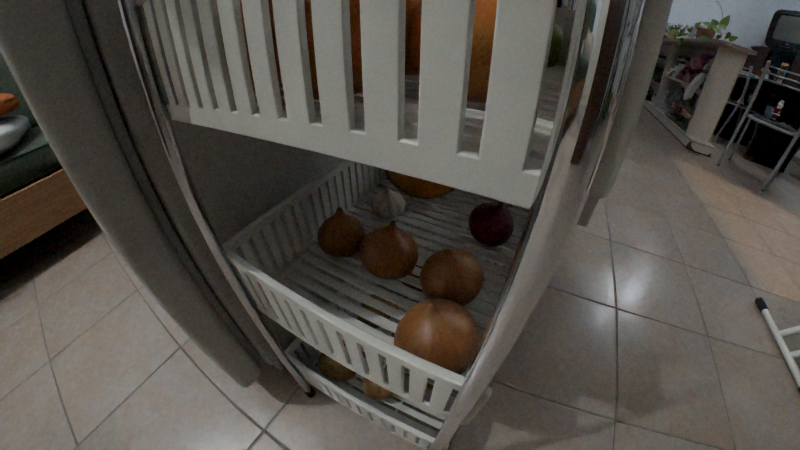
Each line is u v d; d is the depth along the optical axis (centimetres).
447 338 21.8
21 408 30.6
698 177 133.8
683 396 42.6
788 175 159.3
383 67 7.9
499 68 6.5
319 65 8.8
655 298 65.5
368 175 49.0
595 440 39.4
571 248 83.5
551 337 59.0
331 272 35.0
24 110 71.2
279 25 8.6
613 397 45.7
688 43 183.9
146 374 44.9
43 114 11.9
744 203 111.2
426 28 6.7
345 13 7.5
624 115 5.5
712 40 133.0
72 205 68.2
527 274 7.9
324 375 45.1
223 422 40.9
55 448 27.8
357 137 9.8
